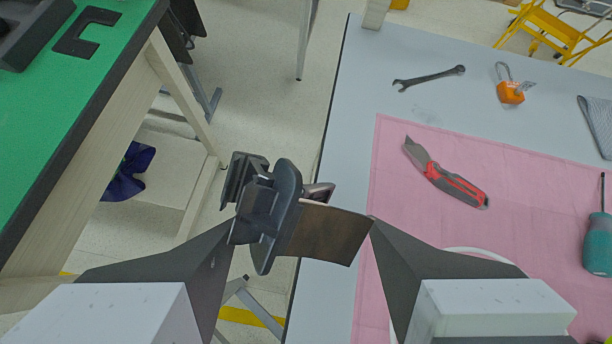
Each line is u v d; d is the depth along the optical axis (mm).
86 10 401
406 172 383
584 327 328
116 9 412
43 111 333
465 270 79
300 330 291
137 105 534
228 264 113
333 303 305
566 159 428
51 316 62
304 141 1266
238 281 834
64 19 388
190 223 888
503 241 360
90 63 368
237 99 1313
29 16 353
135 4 421
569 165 424
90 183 459
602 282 354
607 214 368
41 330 59
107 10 406
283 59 1450
